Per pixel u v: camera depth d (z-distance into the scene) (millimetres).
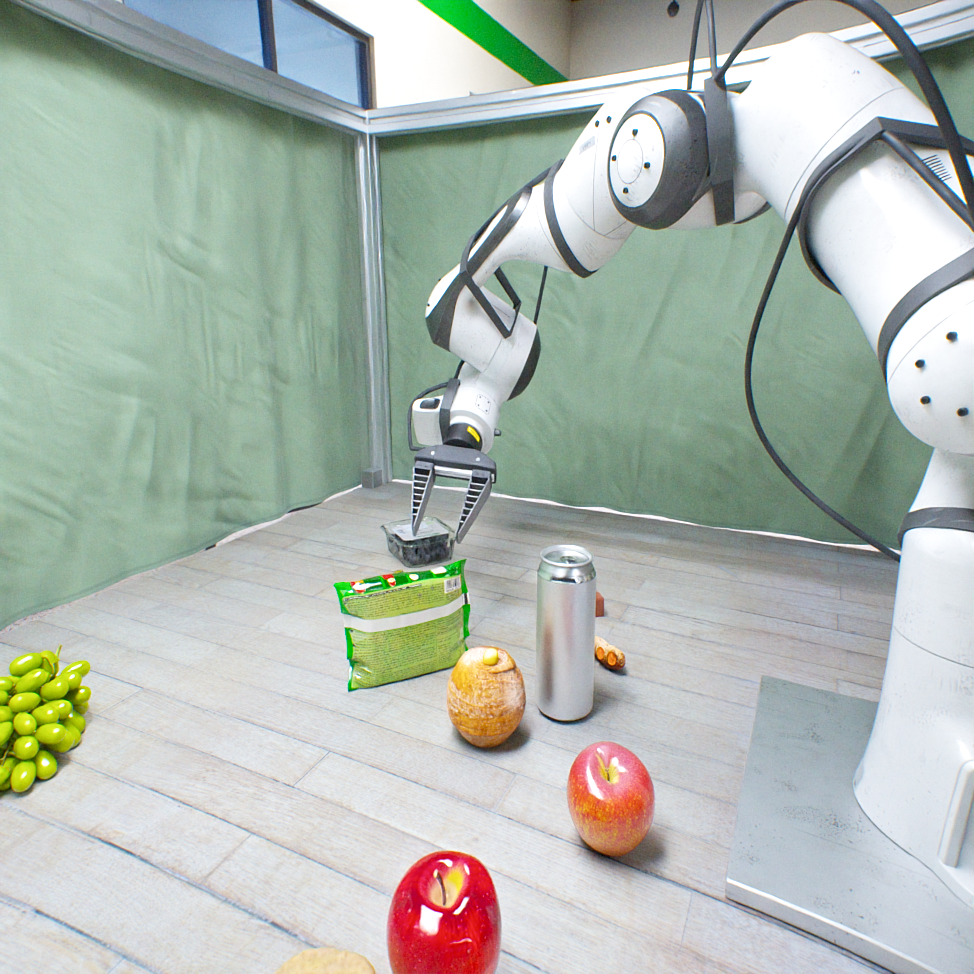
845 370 1224
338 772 678
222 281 1257
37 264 984
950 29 1054
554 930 515
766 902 528
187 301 1194
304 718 763
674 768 683
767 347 1274
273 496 1408
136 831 615
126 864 582
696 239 1297
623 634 942
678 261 1320
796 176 582
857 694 812
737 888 536
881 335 510
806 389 1266
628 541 1291
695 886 553
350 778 670
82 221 1028
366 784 662
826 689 821
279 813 629
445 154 1496
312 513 1461
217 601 1051
